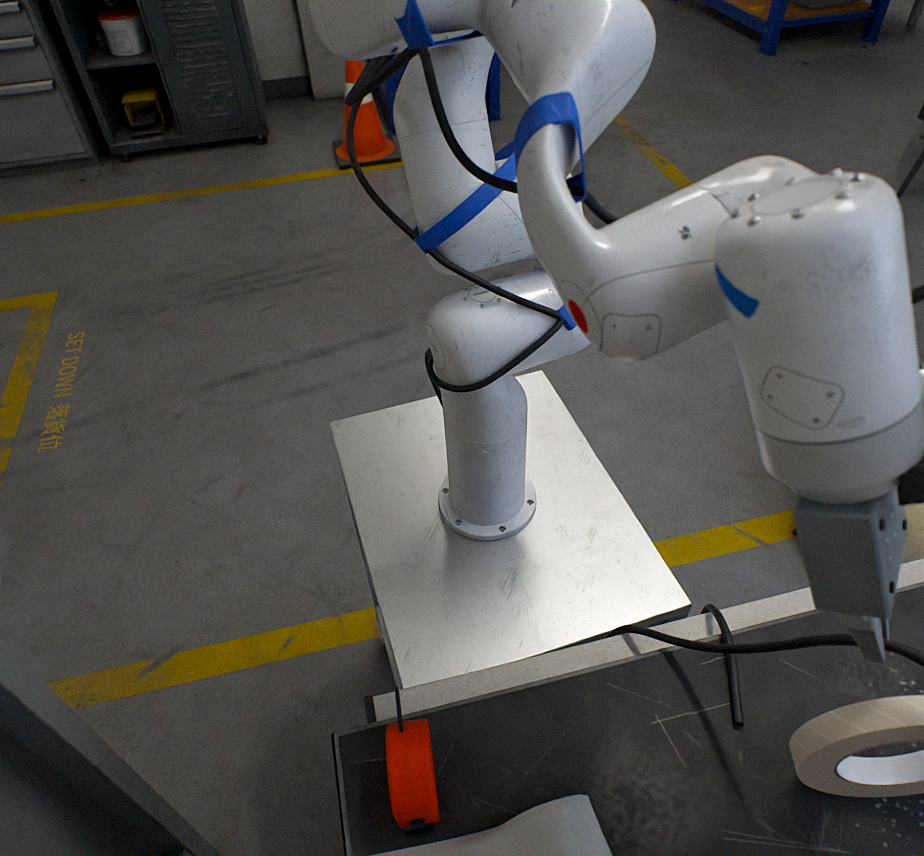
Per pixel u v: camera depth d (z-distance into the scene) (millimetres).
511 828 488
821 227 275
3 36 2826
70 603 1591
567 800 483
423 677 736
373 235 2709
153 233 2785
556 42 396
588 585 807
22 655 1504
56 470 1887
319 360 2178
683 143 3189
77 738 794
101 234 2795
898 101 3435
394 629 777
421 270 2520
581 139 399
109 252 2693
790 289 288
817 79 3681
